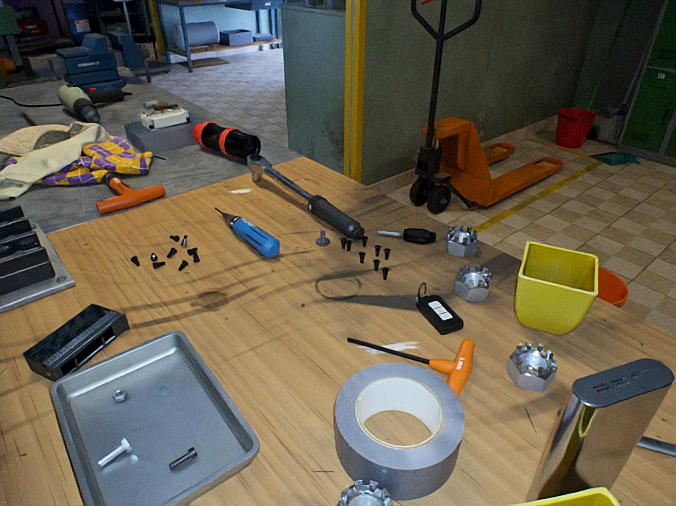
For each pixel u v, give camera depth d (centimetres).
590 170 330.9
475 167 270.2
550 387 52.5
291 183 88.0
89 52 154.5
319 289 67.5
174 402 50.3
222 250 76.0
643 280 221.2
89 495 39.3
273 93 500.4
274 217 85.3
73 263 72.7
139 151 112.6
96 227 82.1
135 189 95.0
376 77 250.9
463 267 66.5
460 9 271.2
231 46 615.7
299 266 72.3
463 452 45.7
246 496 42.0
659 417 49.1
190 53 576.9
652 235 256.2
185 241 76.4
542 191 301.7
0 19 172.0
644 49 362.1
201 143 110.8
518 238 252.9
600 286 183.2
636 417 35.0
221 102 471.1
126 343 58.1
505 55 319.8
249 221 84.1
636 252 241.7
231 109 450.8
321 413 49.6
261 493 42.2
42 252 65.1
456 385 50.2
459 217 272.2
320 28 252.5
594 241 250.6
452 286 68.2
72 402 50.2
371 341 58.6
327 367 55.0
